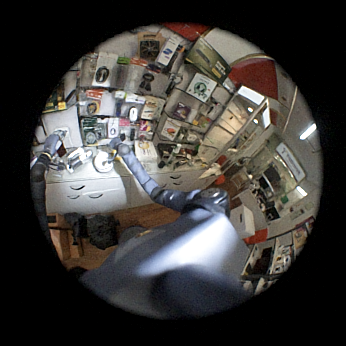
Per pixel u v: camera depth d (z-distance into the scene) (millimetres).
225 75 520
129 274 50
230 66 462
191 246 91
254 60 283
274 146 3378
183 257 79
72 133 472
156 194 465
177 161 1096
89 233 656
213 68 455
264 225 1757
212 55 347
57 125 317
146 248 99
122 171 698
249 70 436
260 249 1223
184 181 1311
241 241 122
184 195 330
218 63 412
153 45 235
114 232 964
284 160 2390
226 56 398
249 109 845
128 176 704
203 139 1287
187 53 337
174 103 757
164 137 1076
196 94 619
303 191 1304
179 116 769
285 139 2106
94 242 659
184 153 1242
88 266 488
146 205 1547
